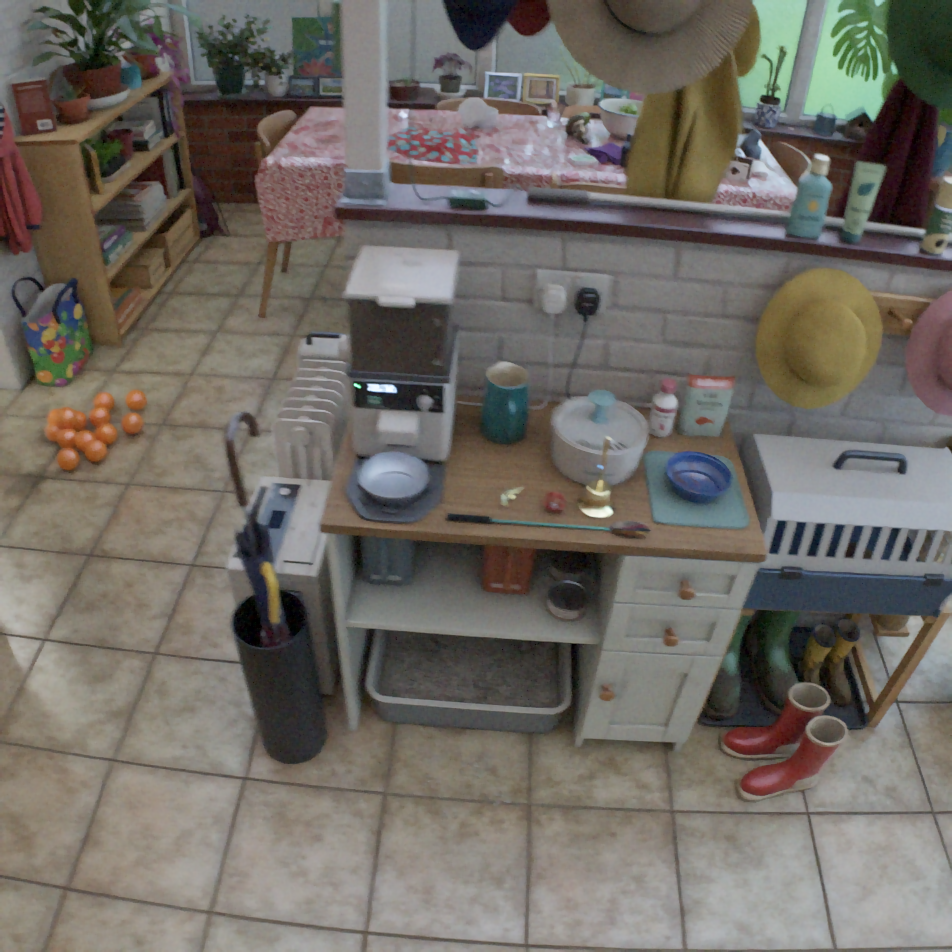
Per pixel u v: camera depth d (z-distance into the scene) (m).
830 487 1.564
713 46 1.281
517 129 3.271
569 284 1.612
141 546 2.408
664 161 1.586
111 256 3.202
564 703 1.900
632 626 1.621
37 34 2.806
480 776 1.875
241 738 1.924
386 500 1.483
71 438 2.714
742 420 1.805
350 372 1.483
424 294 1.380
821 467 1.612
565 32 1.287
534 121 3.375
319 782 1.845
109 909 1.571
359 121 1.455
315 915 1.599
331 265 3.895
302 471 1.996
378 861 1.701
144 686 2.022
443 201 1.561
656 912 1.624
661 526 1.503
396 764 1.892
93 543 2.409
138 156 3.408
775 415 1.790
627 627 1.624
